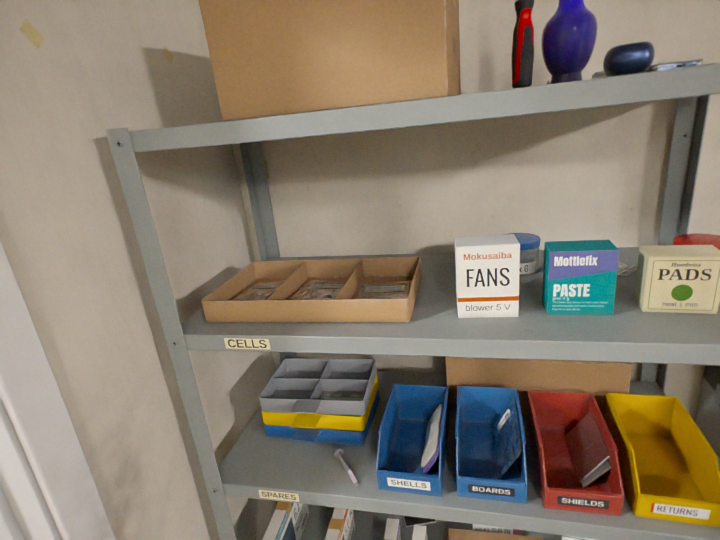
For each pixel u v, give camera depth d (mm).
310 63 590
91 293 642
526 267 792
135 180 630
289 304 699
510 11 811
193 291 870
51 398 566
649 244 897
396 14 545
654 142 834
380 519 1069
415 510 737
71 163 615
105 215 668
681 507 649
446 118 514
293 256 1083
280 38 589
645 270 618
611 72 516
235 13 593
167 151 804
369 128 537
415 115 521
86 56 643
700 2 751
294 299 758
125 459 700
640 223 887
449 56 582
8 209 533
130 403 711
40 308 568
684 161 814
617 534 664
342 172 983
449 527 1031
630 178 863
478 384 907
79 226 625
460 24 835
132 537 714
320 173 995
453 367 907
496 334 612
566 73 644
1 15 532
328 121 545
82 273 628
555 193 901
